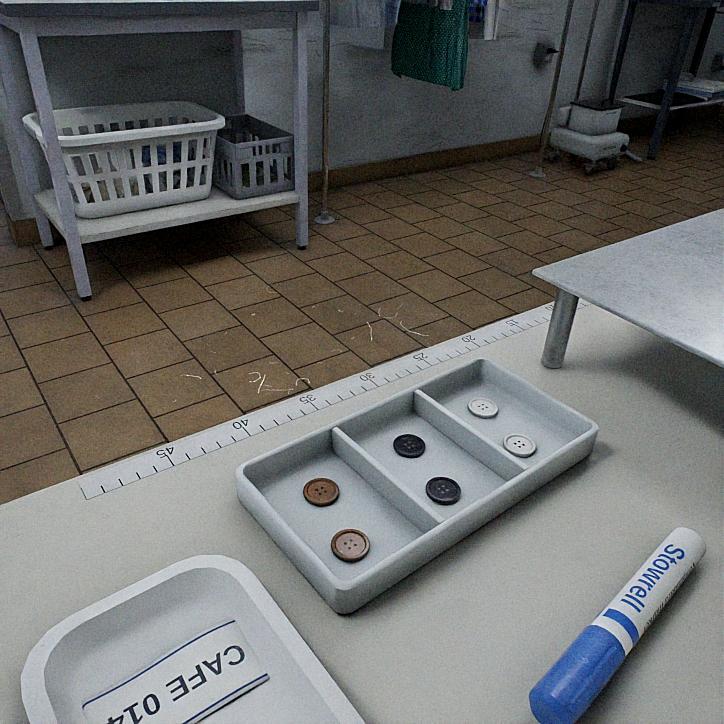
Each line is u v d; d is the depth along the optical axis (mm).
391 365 474
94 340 1906
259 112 2751
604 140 3401
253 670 268
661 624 300
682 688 274
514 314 2144
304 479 366
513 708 264
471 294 2255
